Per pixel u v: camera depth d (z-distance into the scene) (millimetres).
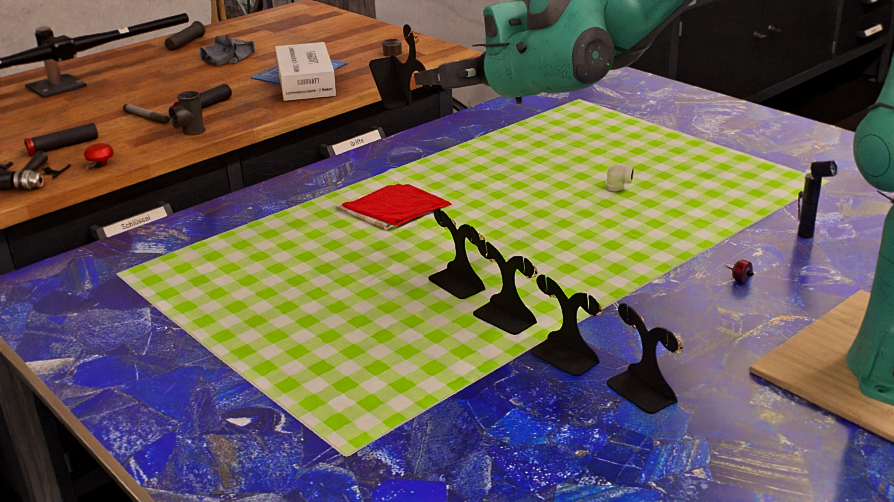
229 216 1879
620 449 1277
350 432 1325
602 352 1460
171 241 1802
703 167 1985
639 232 1765
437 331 1522
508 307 1556
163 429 1346
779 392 1365
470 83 1489
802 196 1704
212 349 1502
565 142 2115
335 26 2648
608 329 1511
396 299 1604
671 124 2179
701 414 1331
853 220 1776
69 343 1532
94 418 1372
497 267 1679
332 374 1437
